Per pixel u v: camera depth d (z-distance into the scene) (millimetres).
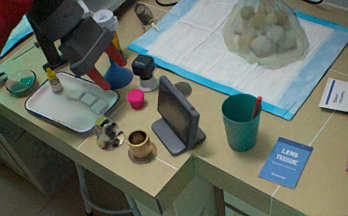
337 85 830
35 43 1051
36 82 1000
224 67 922
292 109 834
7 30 672
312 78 870
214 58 943
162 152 829
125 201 1847
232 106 773
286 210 747
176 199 889
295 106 837
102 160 841
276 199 740
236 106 776
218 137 829
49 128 911
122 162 831
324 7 996
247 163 786
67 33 748
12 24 679
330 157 767
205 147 820
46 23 721
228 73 910
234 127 735
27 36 1110
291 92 858
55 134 898
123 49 1016
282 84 872
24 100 973
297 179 748
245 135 752
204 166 823
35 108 948
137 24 1063
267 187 753
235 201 971
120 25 1071
